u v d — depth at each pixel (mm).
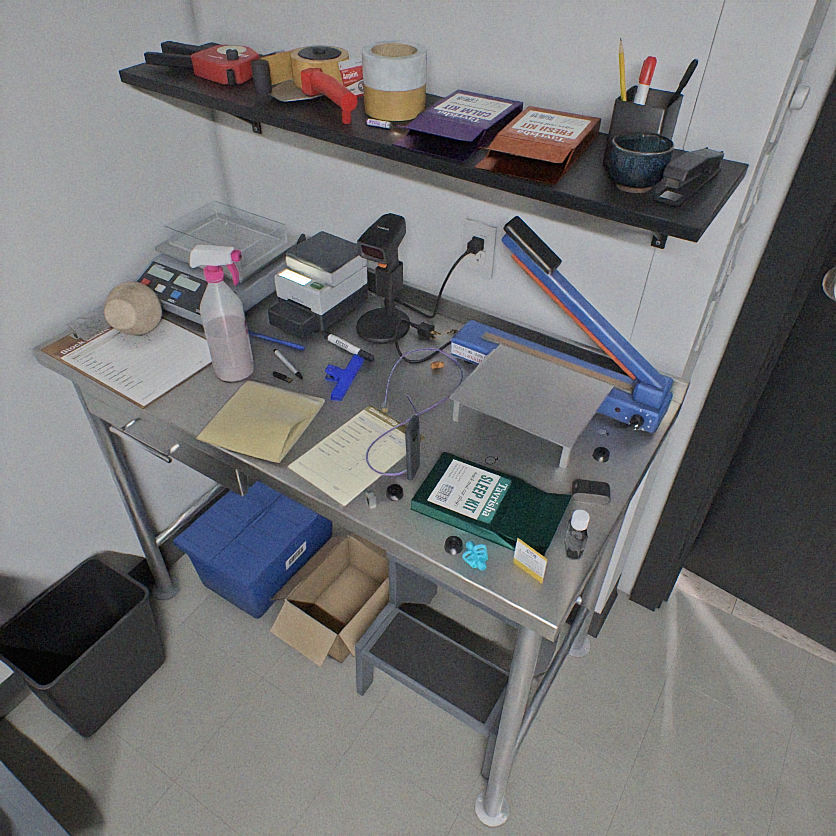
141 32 1432
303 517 2010
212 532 1967
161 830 1621
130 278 1629
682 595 2096
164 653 1938
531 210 1334
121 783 1694
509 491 1162
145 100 1494
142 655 1806
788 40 975
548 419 1239
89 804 1660
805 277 1310
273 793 1678
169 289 1568
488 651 1952
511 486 1170
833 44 1098
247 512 2022
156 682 1877
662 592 2011
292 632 1867
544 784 1700
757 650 1970
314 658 1828
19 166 1325
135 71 1373
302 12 1366
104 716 1778
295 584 1944
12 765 1724
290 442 1258
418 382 1407
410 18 1252
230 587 1959
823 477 1697
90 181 1456
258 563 1891
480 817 1641
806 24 955
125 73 1369
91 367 1423
